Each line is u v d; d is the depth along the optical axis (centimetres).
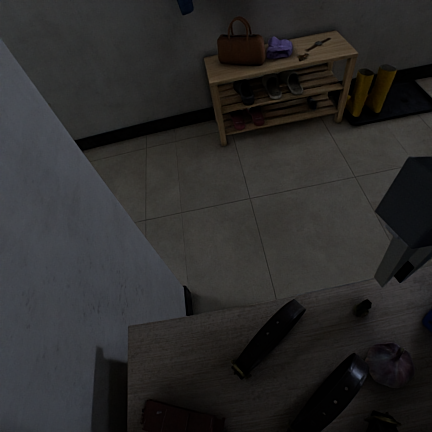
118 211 66.9
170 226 153.1
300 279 125.7
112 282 55.9
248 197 155.4
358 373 28.1
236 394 36.9
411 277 41.4
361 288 41.9
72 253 43.9
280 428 34.0
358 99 162.1
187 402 37.3
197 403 37.0
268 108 181.2
